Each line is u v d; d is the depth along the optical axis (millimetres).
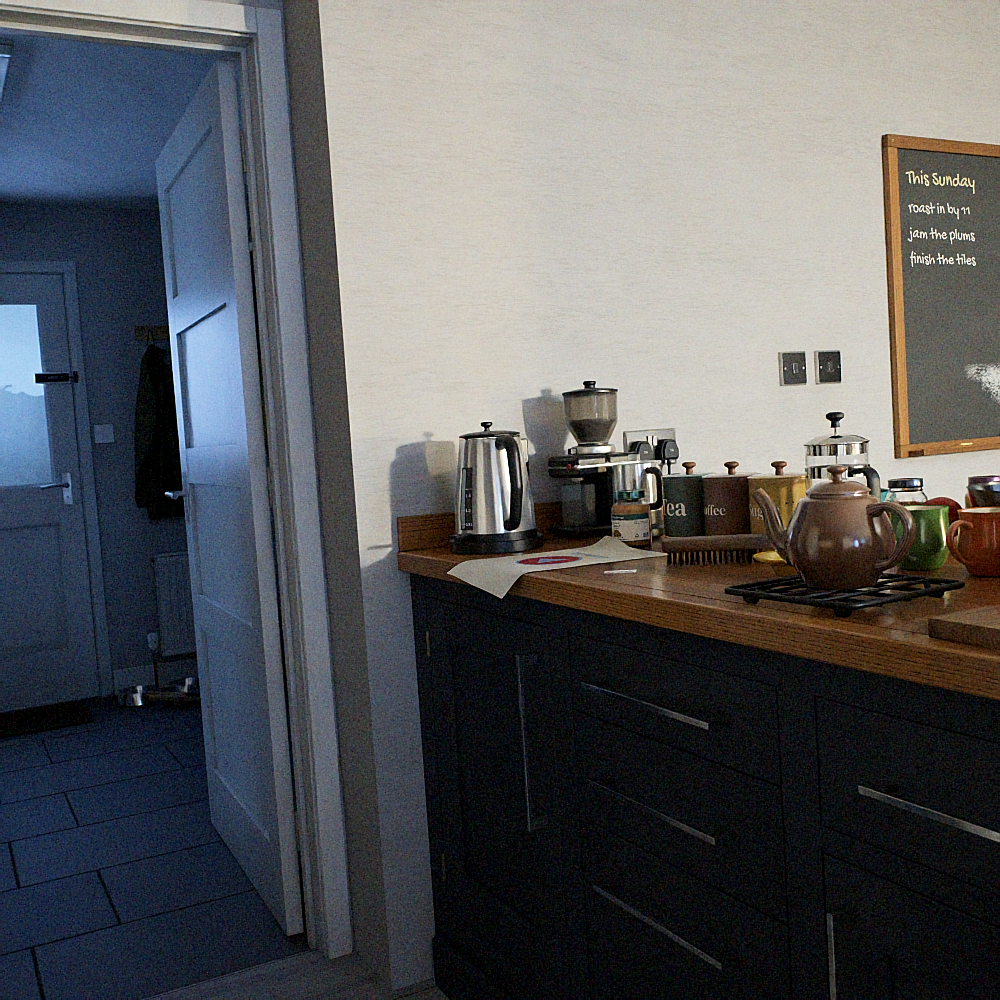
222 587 2887
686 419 2553
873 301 2832
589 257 2414
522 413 2343
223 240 2456
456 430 2269
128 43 2220
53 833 3305
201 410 2934
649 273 2492
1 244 4876
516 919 1929
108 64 3220
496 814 1984
